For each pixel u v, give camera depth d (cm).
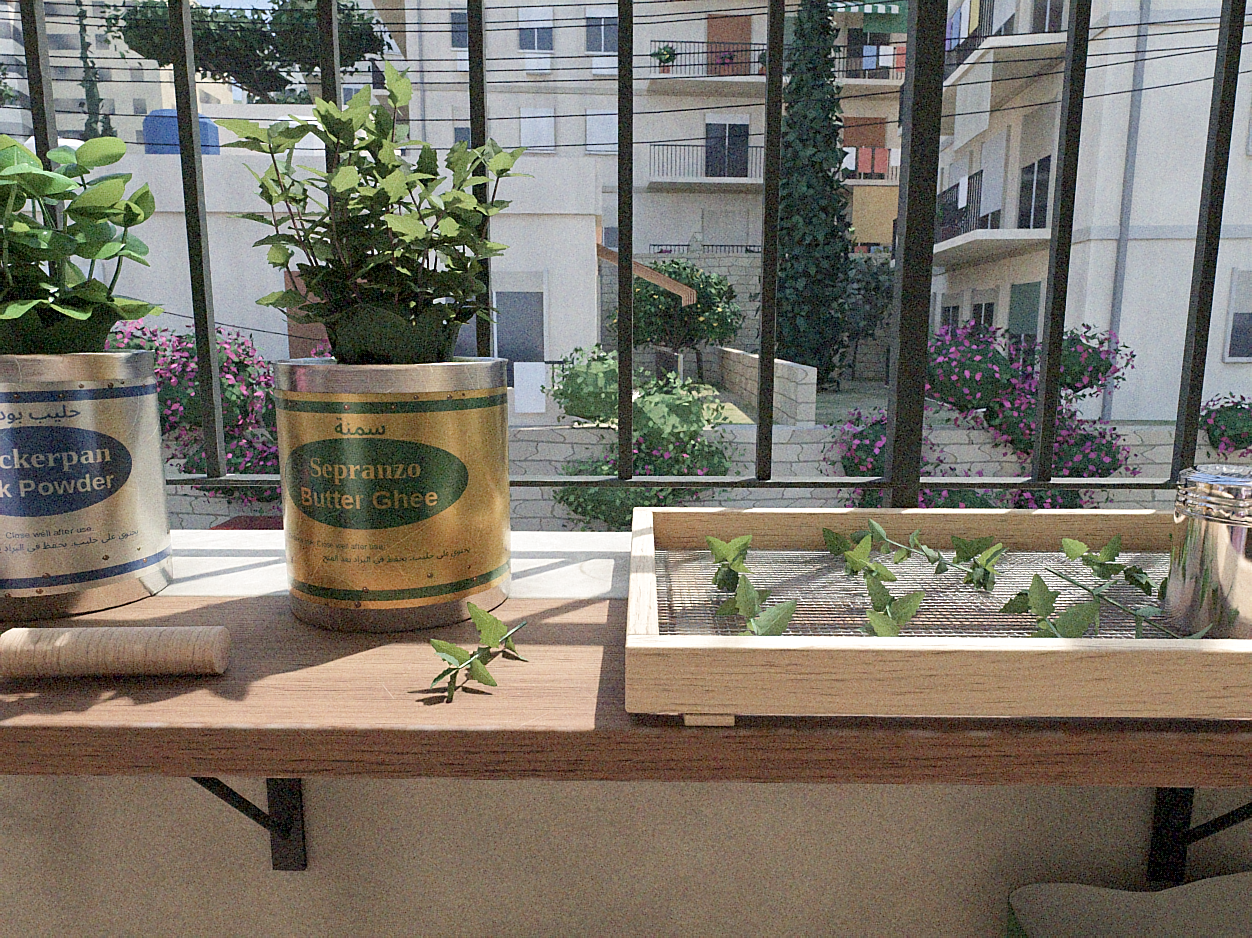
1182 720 40.2
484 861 63.7
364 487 49.9
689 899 63.9
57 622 53.5
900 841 62.8
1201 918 59.7
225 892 64.5
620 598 58.7
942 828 62.6
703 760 39.5
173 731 39.7
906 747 39.2
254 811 57.0
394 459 49.8
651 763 39.5
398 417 49.5
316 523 51.0
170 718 40.3
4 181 46.0
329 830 63.5
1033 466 70.3
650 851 63.3
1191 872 62.8
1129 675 38.7
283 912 64.7
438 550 51.7
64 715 40.6
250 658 47.7
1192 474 48.6
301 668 46.3
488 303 68.1
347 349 52.7
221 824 63.6
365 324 51.5
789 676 39.0
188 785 63.1
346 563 50.8
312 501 50.9
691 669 39.1
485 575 54.5
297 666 46.5
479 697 42.6
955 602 54.6
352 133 49.7
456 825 63.3
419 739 39.6
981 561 58.4
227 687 43.8
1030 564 63.3
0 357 50.8
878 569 57.8
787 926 64.2
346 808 63.2
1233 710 38.9
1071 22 64.3
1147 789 61.8
